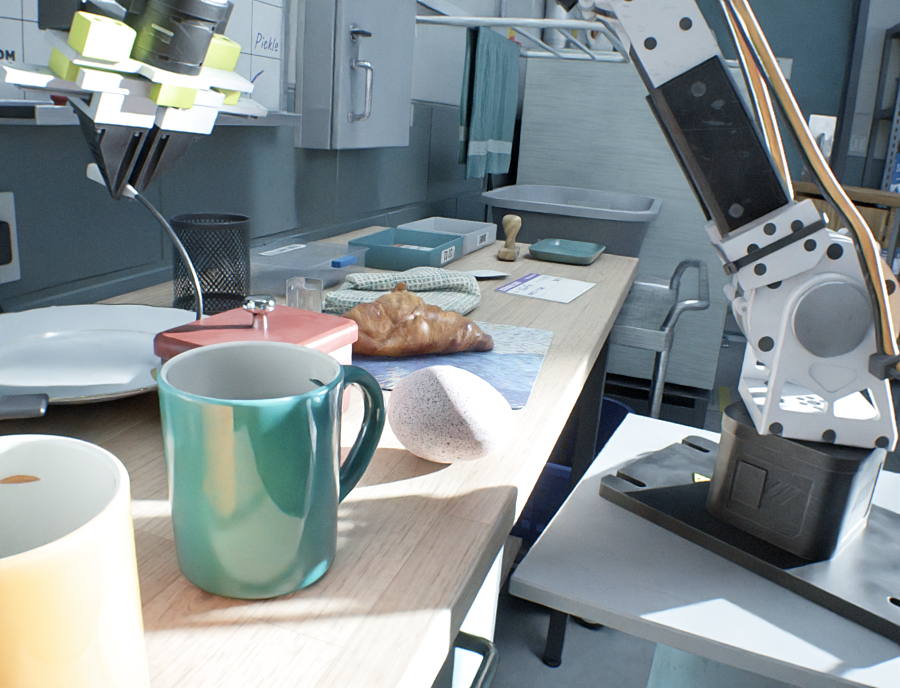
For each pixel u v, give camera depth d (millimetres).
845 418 367
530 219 1417
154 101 429
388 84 1175
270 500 282
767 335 371
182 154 488
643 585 367
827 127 3676
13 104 581
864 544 395
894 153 3123
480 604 509
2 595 160
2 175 604
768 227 350
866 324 349
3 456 221
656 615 343
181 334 433
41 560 165
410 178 1539
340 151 1218
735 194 351
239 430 269
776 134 410
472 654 513
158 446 429
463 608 328
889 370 343
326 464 299
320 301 736
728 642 324
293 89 1048
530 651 1499
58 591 171
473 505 391
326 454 297
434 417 407
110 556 188
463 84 1409
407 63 1234
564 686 1401
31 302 662
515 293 889
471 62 1440
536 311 818
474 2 1747
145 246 803
